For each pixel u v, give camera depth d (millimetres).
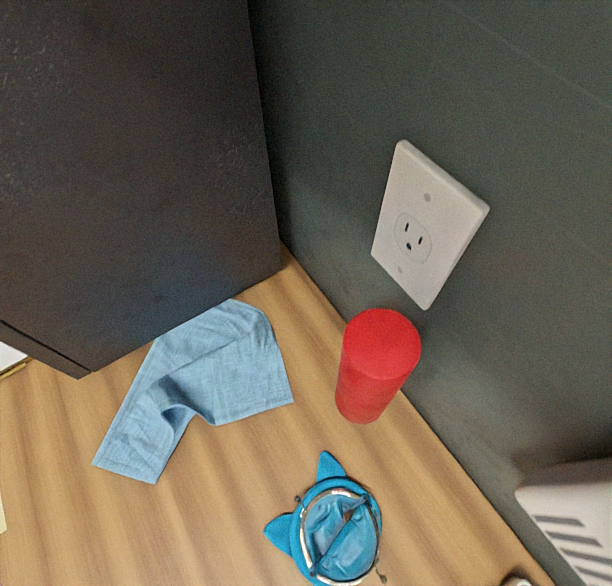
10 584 346
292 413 423
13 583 347
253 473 391
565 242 162
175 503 378
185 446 407
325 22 226
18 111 210
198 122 277
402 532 361
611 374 176
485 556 350
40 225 267
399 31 182
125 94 235
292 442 407
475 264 219
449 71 169
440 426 388
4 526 371
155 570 350
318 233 412
